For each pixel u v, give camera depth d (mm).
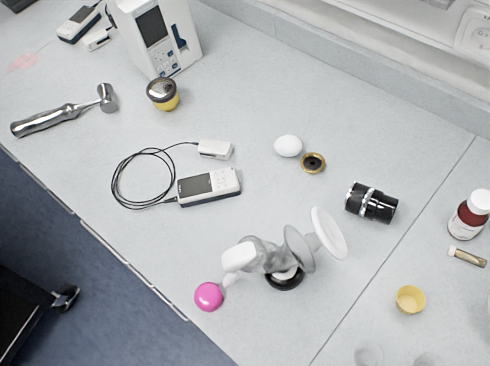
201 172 850
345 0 759
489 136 797
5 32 1173
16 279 1346
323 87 927
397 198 768
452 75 783
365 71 897
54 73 1057
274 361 652
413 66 830
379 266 708
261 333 676
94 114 968
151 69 941
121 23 884
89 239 1832
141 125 934
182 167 862
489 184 760
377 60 854
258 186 817
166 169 864
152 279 745
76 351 1591
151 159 882
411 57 818
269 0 975
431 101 834
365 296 686
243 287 717
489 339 630
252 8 1001
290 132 875
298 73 958
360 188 727
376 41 848
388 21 728
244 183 824
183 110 943
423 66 814
